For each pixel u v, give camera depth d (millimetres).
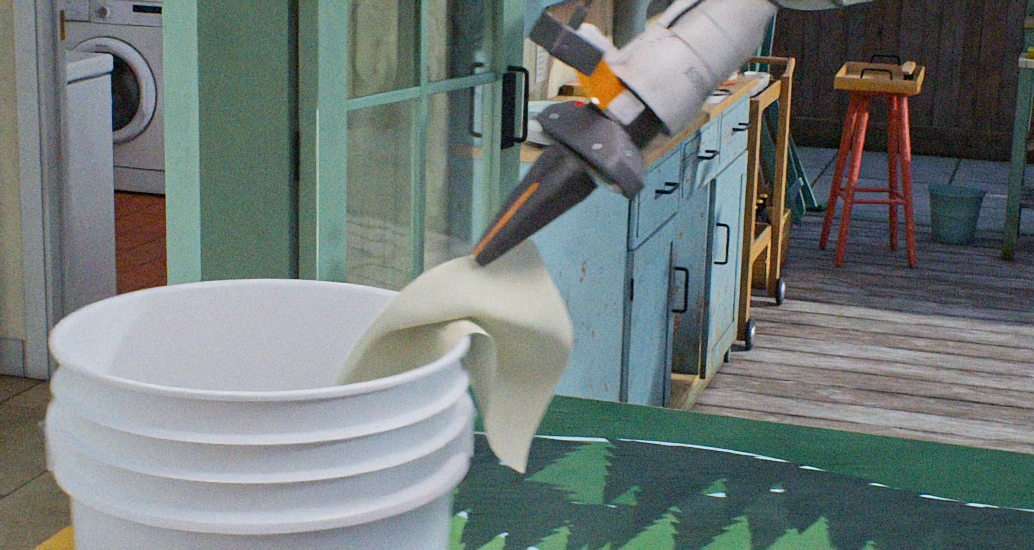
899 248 7202
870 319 6163
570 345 1416
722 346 5365
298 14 3299
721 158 5044
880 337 5943
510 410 1452
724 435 2257
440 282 1358
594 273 4148
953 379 5511
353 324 1469
